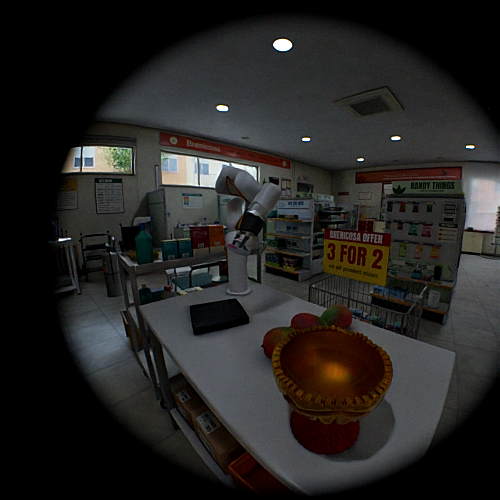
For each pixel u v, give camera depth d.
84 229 3.597
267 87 2.908
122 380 1.324
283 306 0.942
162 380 0.953
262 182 6.705
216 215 5.716
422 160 6.683
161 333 0.699
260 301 0.989
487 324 2.122
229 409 0.428
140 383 1.329
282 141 5.494
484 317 2.288
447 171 6.512
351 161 7.530
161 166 4.581
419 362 0.575
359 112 3.555
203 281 2.146
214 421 0.802
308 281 3.617
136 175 4.162
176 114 3.670
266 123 4.293
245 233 0.735
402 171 7.497
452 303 2.729
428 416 0.396
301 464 0.317
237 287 1.055
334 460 0.323
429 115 3.444
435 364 0.560
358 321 0.820
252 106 3.517
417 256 2.442
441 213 2.303
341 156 6.887
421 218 2.459
